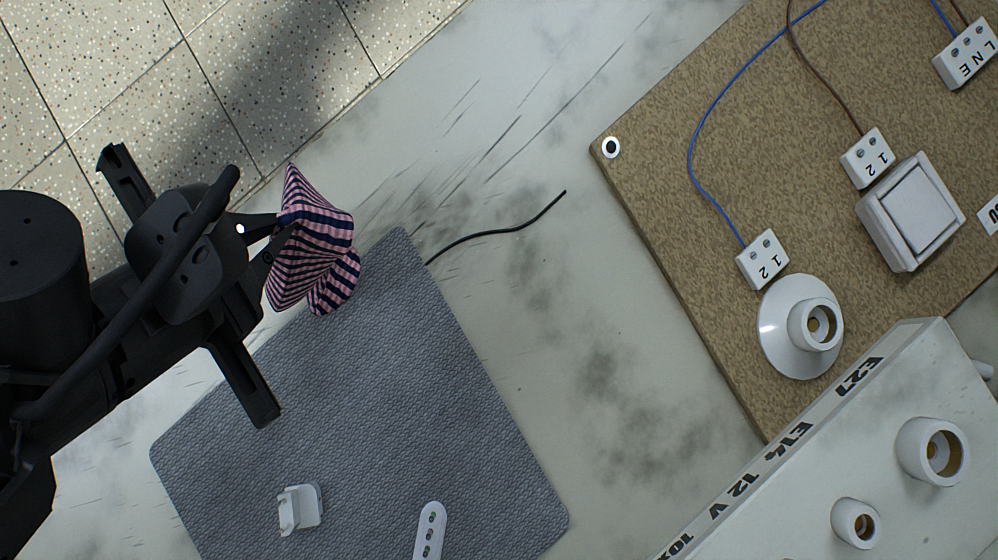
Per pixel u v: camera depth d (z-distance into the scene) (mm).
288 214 485
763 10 690
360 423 675
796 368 653
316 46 1585
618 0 711
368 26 1588
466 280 691
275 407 442
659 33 708
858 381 561
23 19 1593
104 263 1551
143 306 281
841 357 665
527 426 680
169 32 1590
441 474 671
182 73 1582
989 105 682
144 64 1585
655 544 671
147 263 352
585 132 701
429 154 700
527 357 685
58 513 676
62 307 314
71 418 355
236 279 365
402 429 675
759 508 536
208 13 1593
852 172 668
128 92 1580
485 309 688
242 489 671
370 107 704
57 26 1592
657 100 684
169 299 353
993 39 671
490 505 669
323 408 677
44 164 1568
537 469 671
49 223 321
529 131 701
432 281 685
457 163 699
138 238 350
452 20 710
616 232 693
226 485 672
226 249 350
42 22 1593
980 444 539
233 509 670
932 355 544
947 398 541
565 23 709
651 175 679
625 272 690
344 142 701
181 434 675
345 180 699
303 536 668
